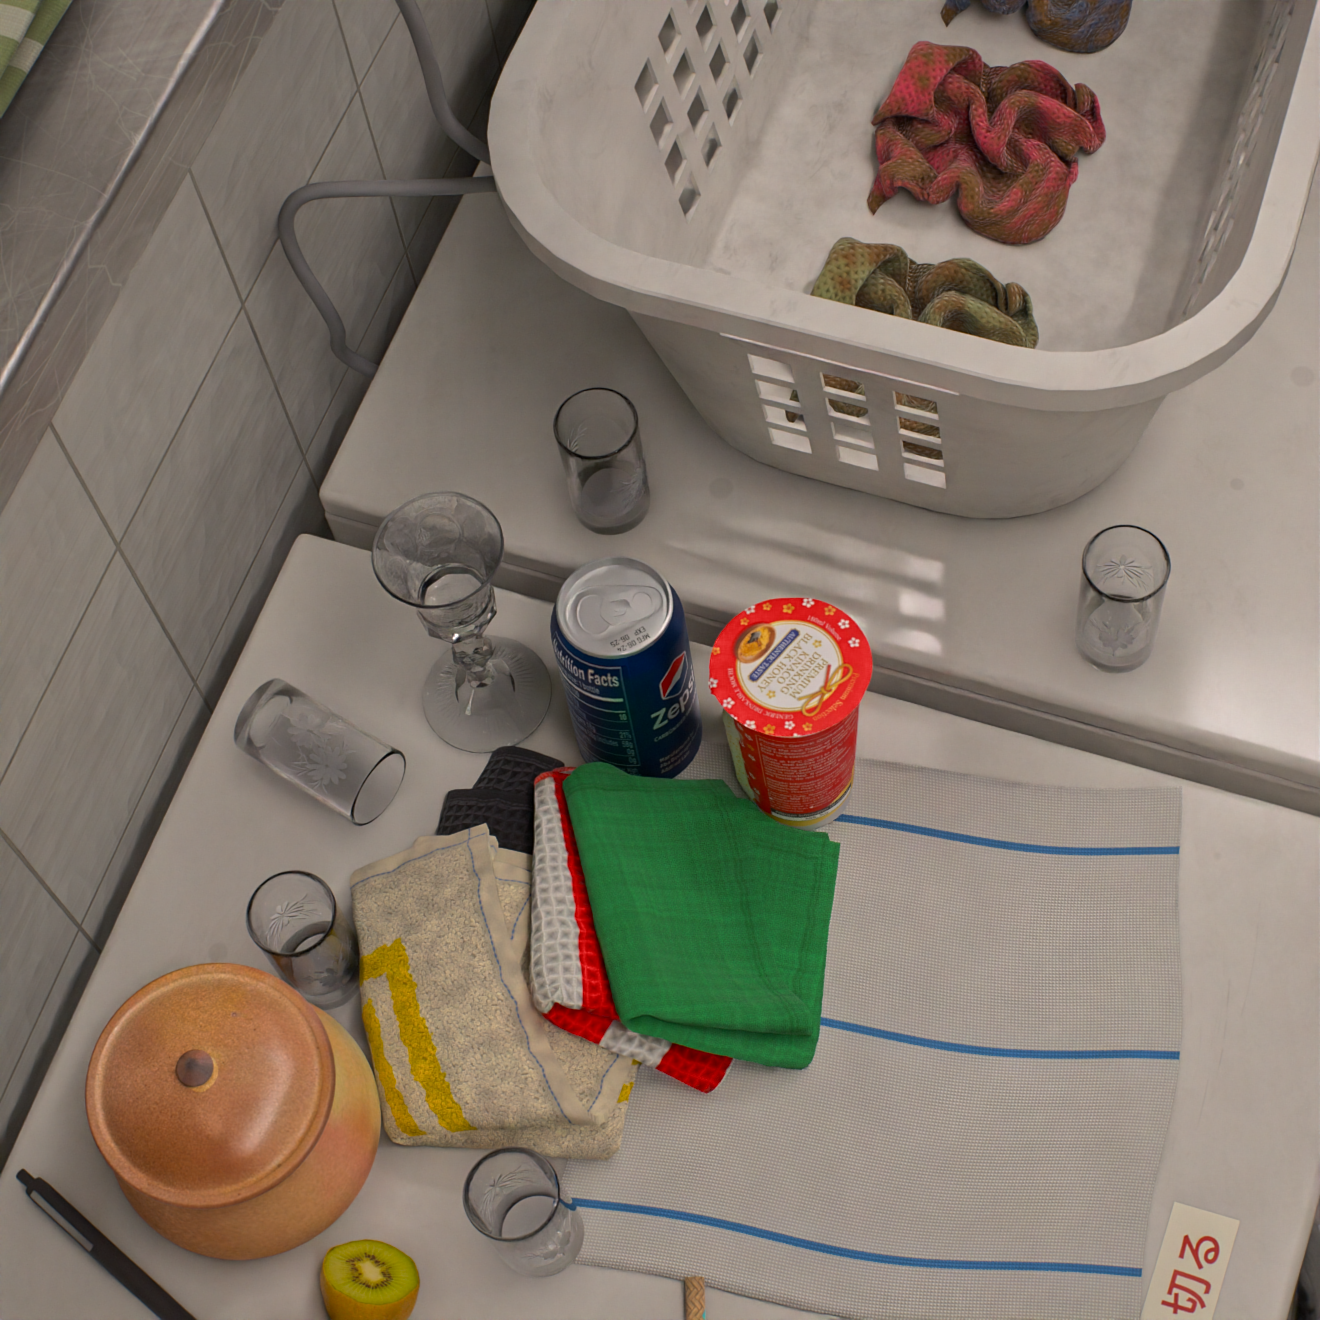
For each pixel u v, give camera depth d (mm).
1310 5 1093
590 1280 1053
